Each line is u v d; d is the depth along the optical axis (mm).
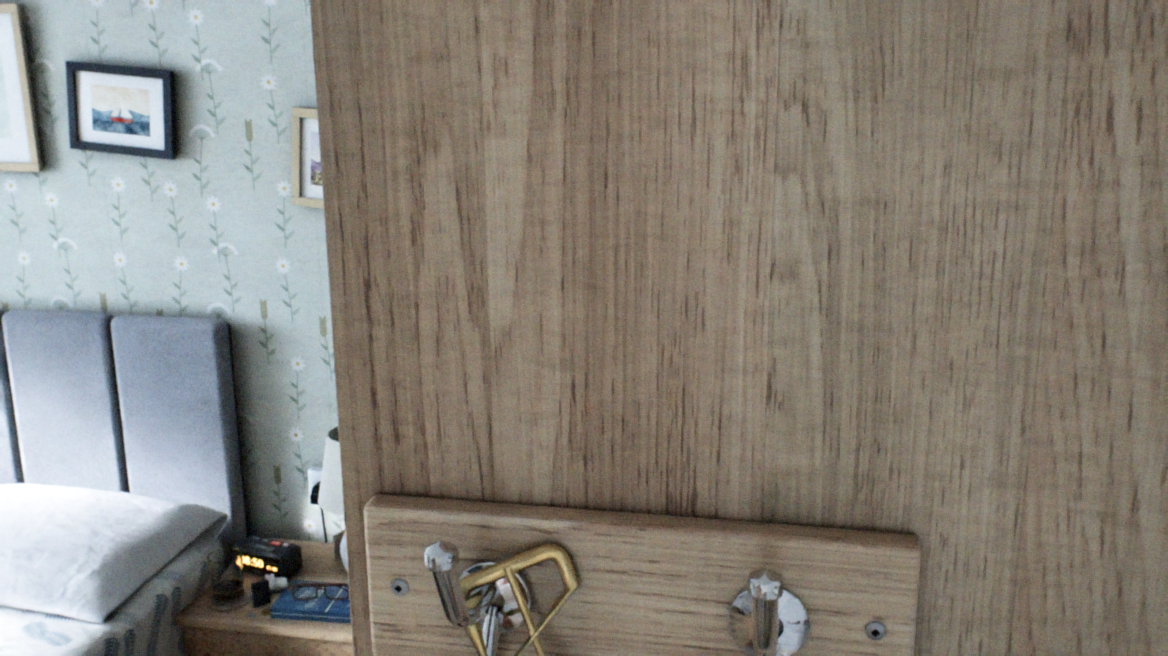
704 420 442
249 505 2862
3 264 2822
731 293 427
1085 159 391
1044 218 399
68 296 2810
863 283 417
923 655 449
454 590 399
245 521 2845
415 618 473
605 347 443
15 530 2435
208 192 2664
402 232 447
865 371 425
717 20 403
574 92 420
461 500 469
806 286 421
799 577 435
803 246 418
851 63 398
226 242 2688
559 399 452
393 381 464
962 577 438
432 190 440
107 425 2783
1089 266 400
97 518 2500
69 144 2703
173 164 2664
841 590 433
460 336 453
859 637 437
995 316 411
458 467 468
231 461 2751
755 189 416
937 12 389
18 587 2297
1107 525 422
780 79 404
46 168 2731
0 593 2297
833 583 433
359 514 483
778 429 437
